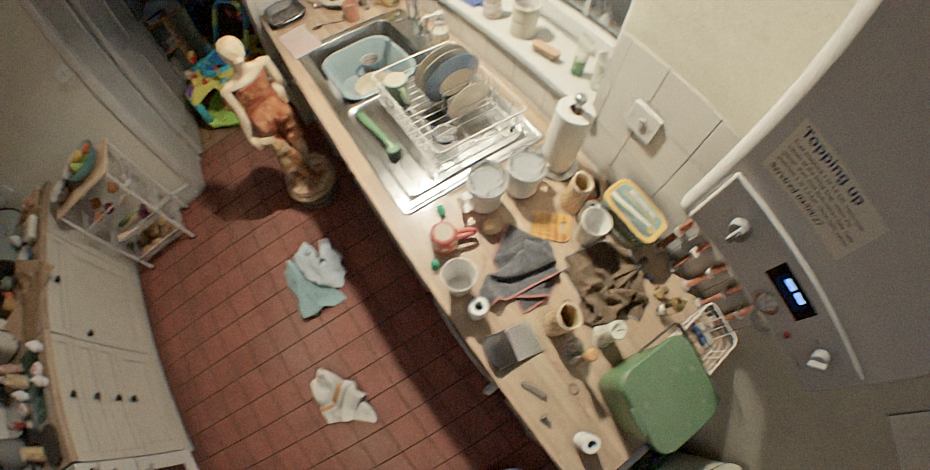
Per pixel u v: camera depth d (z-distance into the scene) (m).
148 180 1.619
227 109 2.245
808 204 0.266
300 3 1.352
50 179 1.107
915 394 0.259
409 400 1.615
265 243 1.920
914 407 0.257
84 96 1.012
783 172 0.282
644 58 0.642
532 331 0.851
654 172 0.817
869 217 0.195
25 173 0.942
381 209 0.978
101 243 1.487
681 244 0.859
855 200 0.206
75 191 1.115
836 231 0.241
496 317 0.867
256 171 2.111
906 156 0.134
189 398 1.565
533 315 0.867
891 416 0.319
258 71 1.159
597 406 0.779
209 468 1.420
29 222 0.926
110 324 1.302
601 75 0.864
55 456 0.598
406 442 1.537
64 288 1.041
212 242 1.924
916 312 0.153
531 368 0.819
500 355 0.806
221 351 1.679
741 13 0.394
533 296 0.866
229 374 1.634
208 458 1.443
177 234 1.947
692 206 0.442
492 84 1.157
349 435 1.544
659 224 0.831
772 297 0.359
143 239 1.767
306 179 1.836
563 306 0.781
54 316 0.911
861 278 0.223
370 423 1.569
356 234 1.938
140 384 1.308
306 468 1.468
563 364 0.821
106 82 1.103
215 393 1.592
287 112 1.402
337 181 2.044
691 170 0.702
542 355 0.830
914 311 0.155
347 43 1.331
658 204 0.865
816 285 0.285
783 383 0.673
